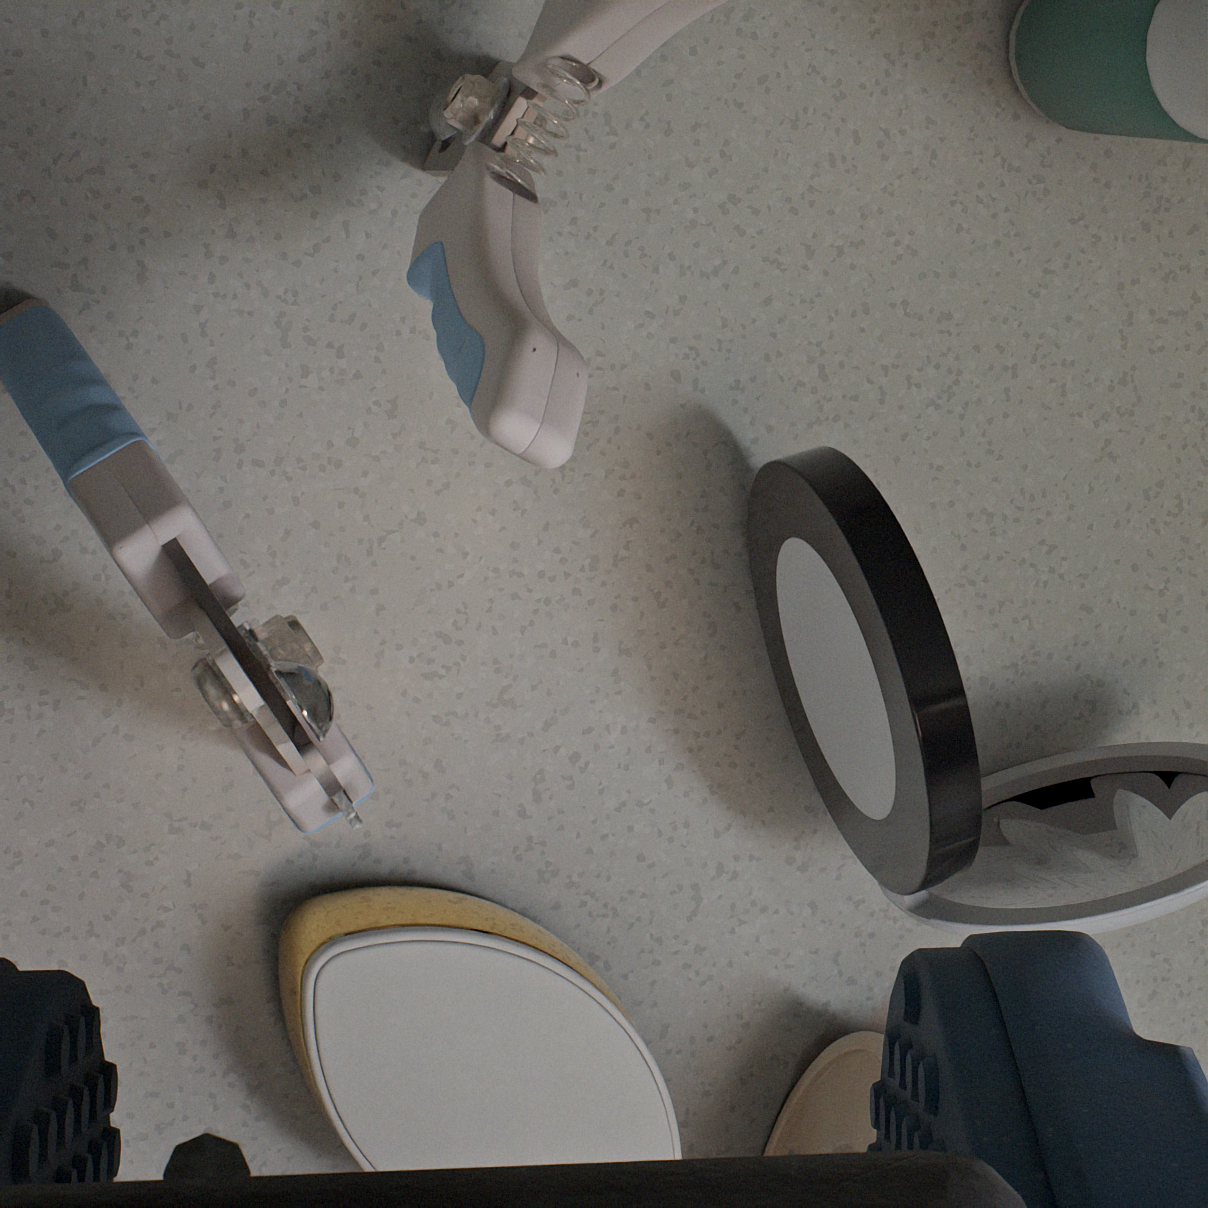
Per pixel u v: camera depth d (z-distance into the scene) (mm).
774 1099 476
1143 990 505
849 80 456
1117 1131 124
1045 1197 120
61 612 414
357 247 426
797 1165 73
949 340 470
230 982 433
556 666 448
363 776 347
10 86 401
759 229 453
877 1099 153
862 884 477
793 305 457
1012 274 474
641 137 442
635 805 458
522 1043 425
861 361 464
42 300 401
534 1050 426
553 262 439
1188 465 494
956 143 466
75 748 418
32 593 412
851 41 455
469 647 442
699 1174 73
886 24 458
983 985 137
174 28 410
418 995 416
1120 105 430
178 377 417
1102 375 484
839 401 463
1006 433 477
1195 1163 122
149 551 326
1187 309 489
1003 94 468
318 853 436
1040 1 456
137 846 424
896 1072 144
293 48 417
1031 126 472
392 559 435
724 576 459
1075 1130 124
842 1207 71
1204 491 496
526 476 442
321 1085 413
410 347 431
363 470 431
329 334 426
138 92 409
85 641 416
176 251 414
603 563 449
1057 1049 130
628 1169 73
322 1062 412
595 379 445
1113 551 490
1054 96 452
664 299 448
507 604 444
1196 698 501
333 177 423
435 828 443
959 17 463
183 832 426
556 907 454
